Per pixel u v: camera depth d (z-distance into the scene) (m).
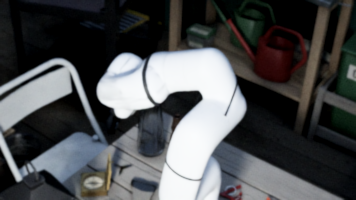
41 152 2.680
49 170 1.940
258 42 2.841
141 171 1.555
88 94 2.756
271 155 2.731
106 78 1.119
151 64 1.070
